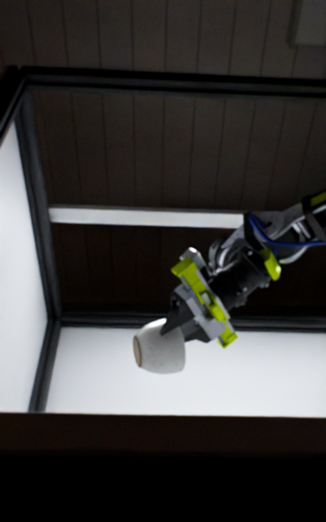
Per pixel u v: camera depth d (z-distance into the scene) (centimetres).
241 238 86.3
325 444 37.4
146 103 189.3
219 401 111.0
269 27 172.1
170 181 212.3
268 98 85.8
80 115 192.1
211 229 229.9
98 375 114.2
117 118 193.1
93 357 117.7
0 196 81.2
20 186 93.2
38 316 111.5
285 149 203.1
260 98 85.8
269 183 213.7
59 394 110.1
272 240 80.9
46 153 202.6
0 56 177.1
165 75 84.8
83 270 245.0
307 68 181.5
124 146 201.1
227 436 37.4
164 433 37.4
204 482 36.0
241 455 37.1
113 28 171.4
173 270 77.4
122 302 257.4
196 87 85.1
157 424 37.9
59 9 167.2
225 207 221.6
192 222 106.9
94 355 118.2
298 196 218.3
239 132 197.8
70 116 192.3
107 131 196.6
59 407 107.8
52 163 205.6
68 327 123.9
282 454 37.1
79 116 192.4
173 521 33.8
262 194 217.3
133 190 214.9
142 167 207.6
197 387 113.3
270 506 34.9
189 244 235.2
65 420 37.7
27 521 33.4
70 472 35.9
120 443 36.6
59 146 200.6
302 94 86.2
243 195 217.5
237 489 36.7
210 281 82.4
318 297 260.1
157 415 38.4
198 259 86.7
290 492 36.8
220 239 89.3
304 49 177.1
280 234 80.7
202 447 36.7
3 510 33.8
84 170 208.1
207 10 168.1
